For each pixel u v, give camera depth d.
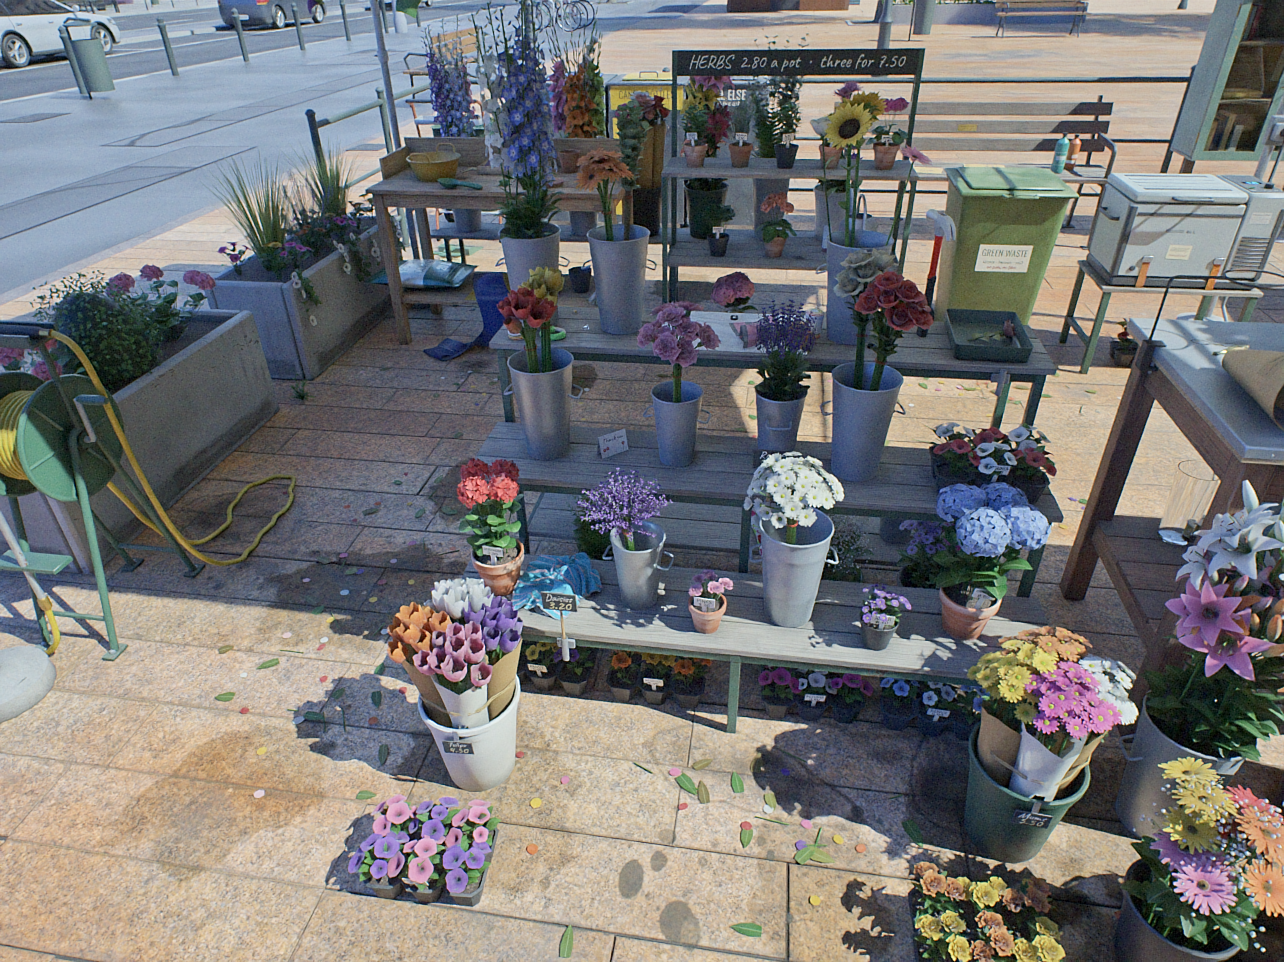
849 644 1.977
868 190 6.079
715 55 3.819
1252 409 1.716
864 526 2.652
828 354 2.192
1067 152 5.437
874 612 1.874
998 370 2.114
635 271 2.237
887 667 1.923
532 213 2.214
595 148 4.133
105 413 2.361
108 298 2.916
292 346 3.898
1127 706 1.584
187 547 2.540
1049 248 3.621
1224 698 1.621
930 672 1.909
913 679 1.935
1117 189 3.666
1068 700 1.510
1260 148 5.163
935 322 2.361
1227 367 1.829
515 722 1.982
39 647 2.447
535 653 2.198
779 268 3.945
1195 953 1.454
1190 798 1.436
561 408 2.169
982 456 2.025
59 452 2.216
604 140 4.106
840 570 2.334
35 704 2.269
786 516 1.687
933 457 2.088
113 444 2.398
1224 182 3.543
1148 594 2.106
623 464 2.221
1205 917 1.455
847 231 2.064
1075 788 1.736
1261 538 1.449
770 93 4.024
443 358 4.178
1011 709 1.646
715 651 1.986
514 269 2.274
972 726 2.063
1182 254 3.536
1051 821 1.707
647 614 2.083
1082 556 2.456
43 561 2.251
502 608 1.813
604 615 2.084
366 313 4.451
